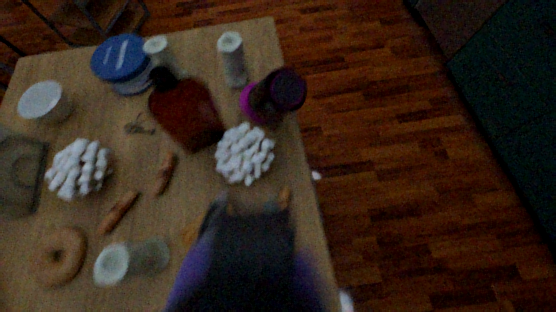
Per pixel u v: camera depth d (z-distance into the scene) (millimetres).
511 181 1239
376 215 1237
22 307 389
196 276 97
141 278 392
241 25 610
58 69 603
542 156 1025
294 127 479
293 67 1674
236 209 113
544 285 1060
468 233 1167
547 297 1042
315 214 409
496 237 1150
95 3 1758
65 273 385
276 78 354
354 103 1515
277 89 354
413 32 1708
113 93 555
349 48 1699
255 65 553
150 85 546
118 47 518
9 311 389
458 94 1478
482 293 1067
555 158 980
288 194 407
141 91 541
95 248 417
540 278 1071
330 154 1392
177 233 416
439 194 1252
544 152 1015
